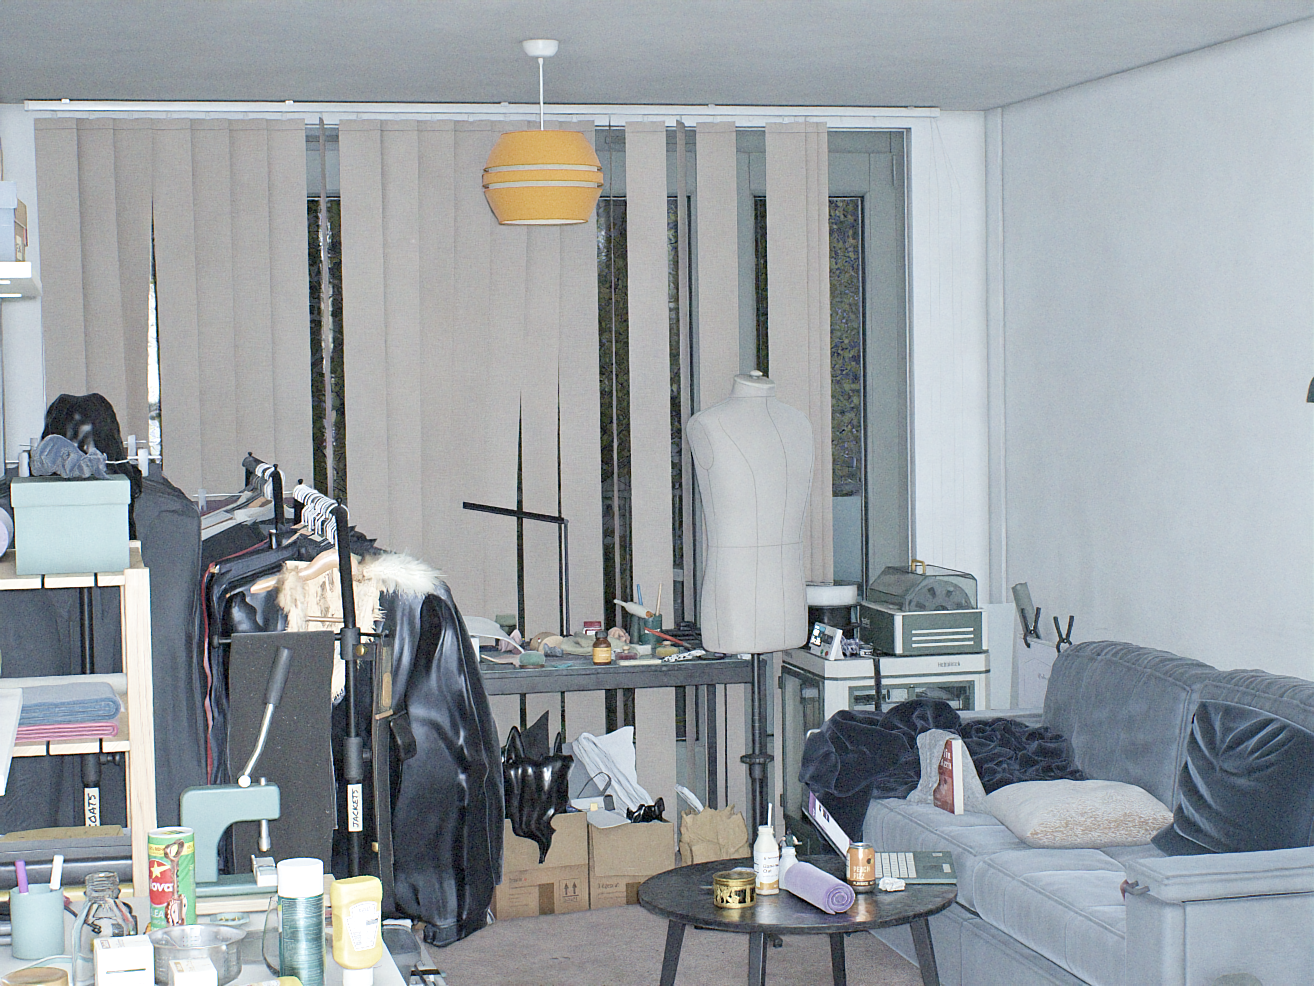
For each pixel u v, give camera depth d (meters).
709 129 7.618
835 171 7.870
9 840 4.250
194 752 4.942
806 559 7.740
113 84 6.791
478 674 4.978
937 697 7.120
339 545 4.714
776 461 6.536
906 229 7.950
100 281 7.197
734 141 7.605
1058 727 6.479
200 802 3.760
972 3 5.532
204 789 3.763
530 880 6.950
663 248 7.580
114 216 7.183
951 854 5.790
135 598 3.867
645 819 7.155
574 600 7.589
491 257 7.487
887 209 7.917
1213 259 6.382
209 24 5.658
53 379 7.191
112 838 4.099
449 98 7.299
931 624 7.063
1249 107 6.158
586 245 7.529
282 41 5.974
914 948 5.983
